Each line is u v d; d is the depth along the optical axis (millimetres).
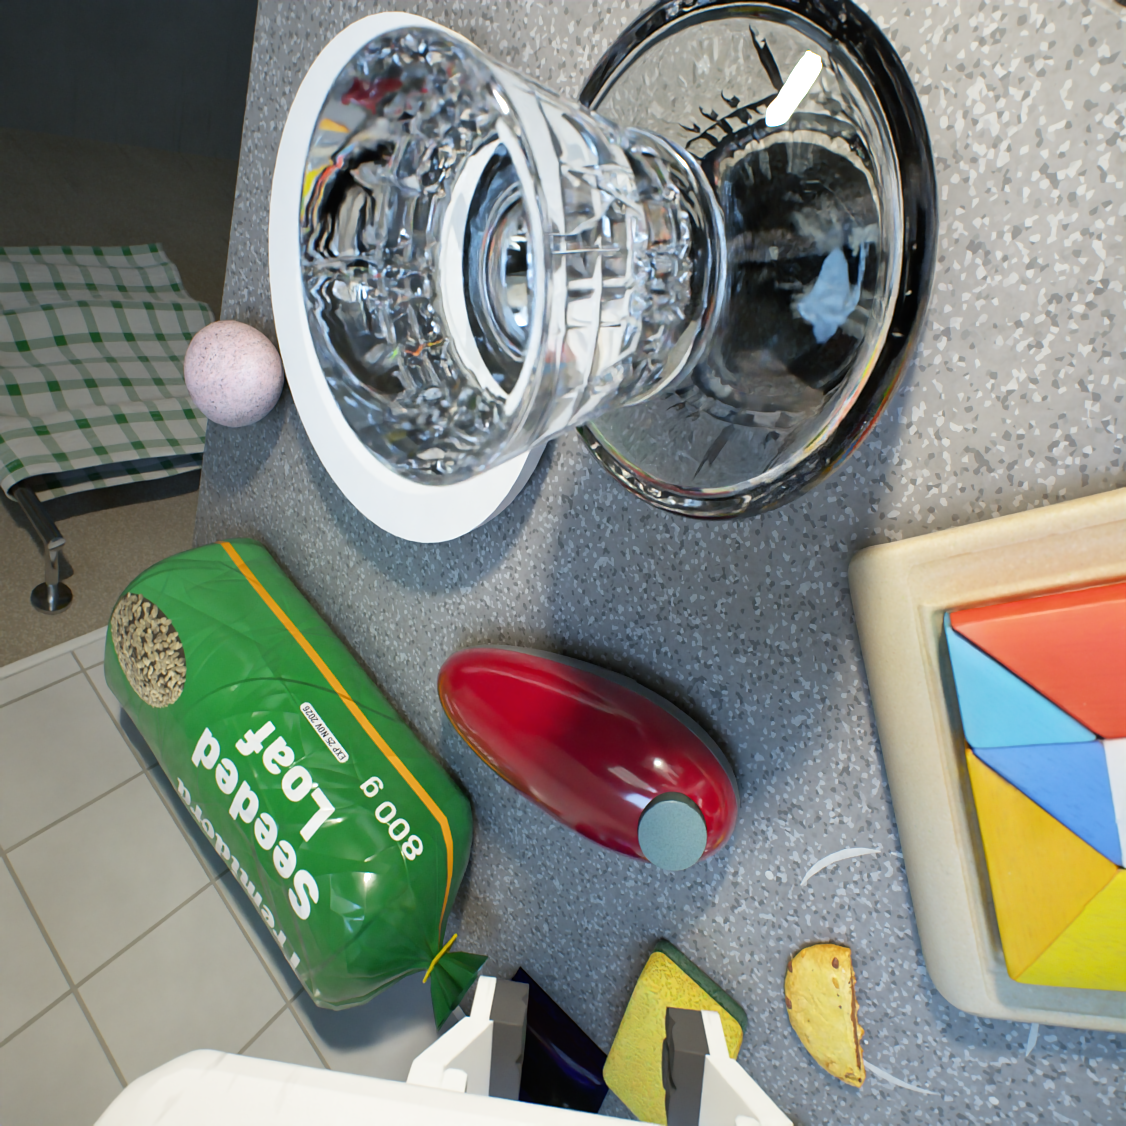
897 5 236
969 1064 313
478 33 331
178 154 1257
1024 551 239
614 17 292
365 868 399
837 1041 339
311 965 403
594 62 302
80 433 633
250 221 464
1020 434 245
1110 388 228
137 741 561
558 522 374
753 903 361
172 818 537
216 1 1175
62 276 762
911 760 277
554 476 368
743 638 327
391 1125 131
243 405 448
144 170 1162
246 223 467
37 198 971
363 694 480
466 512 371
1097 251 222
